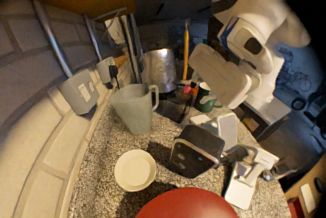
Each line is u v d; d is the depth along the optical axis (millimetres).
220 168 176
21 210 53
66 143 169
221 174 166
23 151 81
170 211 99
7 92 58
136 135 298
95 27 268
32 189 80
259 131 225
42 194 93
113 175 222
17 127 75
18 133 76
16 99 72
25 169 79
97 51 269
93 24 238
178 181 184
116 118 380
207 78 171
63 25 123
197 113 312
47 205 94
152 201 114
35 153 99
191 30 3851
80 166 177
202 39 4147
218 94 149
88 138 247
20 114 81
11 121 68
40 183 96
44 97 120
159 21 3425
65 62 137
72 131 190
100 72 312
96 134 241
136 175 208
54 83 141
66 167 158
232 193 123
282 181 220
